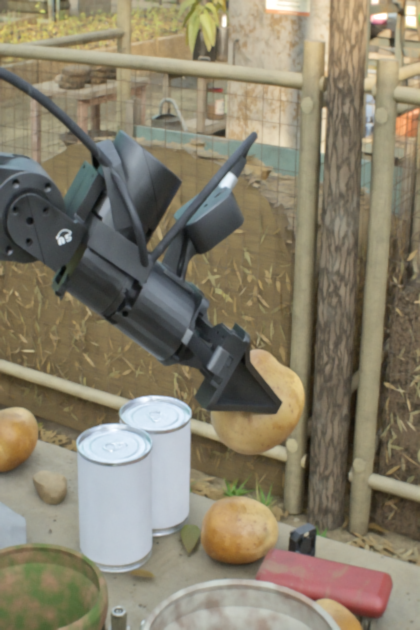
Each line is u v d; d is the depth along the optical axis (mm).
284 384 867
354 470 2414
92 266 786
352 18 2140
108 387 2808
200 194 785
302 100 2257
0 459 1214
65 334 2844
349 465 2750
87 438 1074
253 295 2502
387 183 2215
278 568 992
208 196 787
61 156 2711
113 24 11331
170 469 1108
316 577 979
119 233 784
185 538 1112
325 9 4177
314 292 2400
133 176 779
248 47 4395
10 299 2921
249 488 2628
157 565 1077
